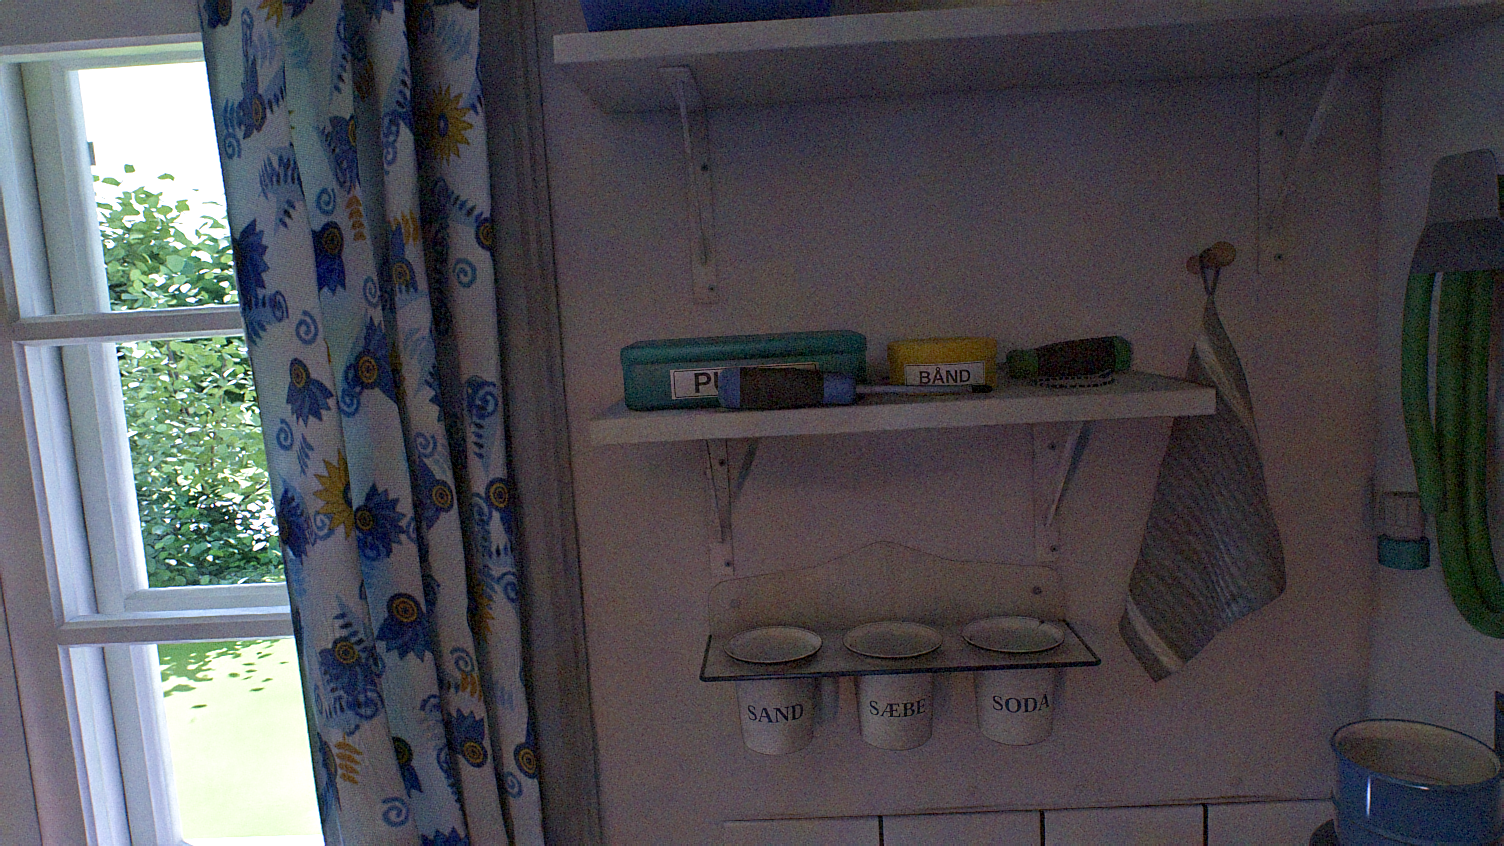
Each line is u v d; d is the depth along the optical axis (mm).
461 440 836
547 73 853
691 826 938
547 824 890
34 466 874
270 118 755
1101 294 863
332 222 805
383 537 822
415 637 828
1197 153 846
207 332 856
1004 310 867
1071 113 844
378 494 817
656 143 858
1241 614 822
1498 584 693
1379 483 868
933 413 711
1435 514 726
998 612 900
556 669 871
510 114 811
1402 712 851
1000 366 849
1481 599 688
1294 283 857
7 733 905
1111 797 922
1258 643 899
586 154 861
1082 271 861
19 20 823
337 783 815
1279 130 837
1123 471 882
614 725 928
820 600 903
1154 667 868
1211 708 908
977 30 657
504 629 825
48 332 857
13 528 880
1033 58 730
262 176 783
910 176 855
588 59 667
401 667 836
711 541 899
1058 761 919
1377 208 847
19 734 905
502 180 818
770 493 895
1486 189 613
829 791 930
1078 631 903
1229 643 900
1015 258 861
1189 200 851
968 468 886
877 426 713
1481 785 673
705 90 780
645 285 874
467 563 850
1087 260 860
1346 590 890
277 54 746
